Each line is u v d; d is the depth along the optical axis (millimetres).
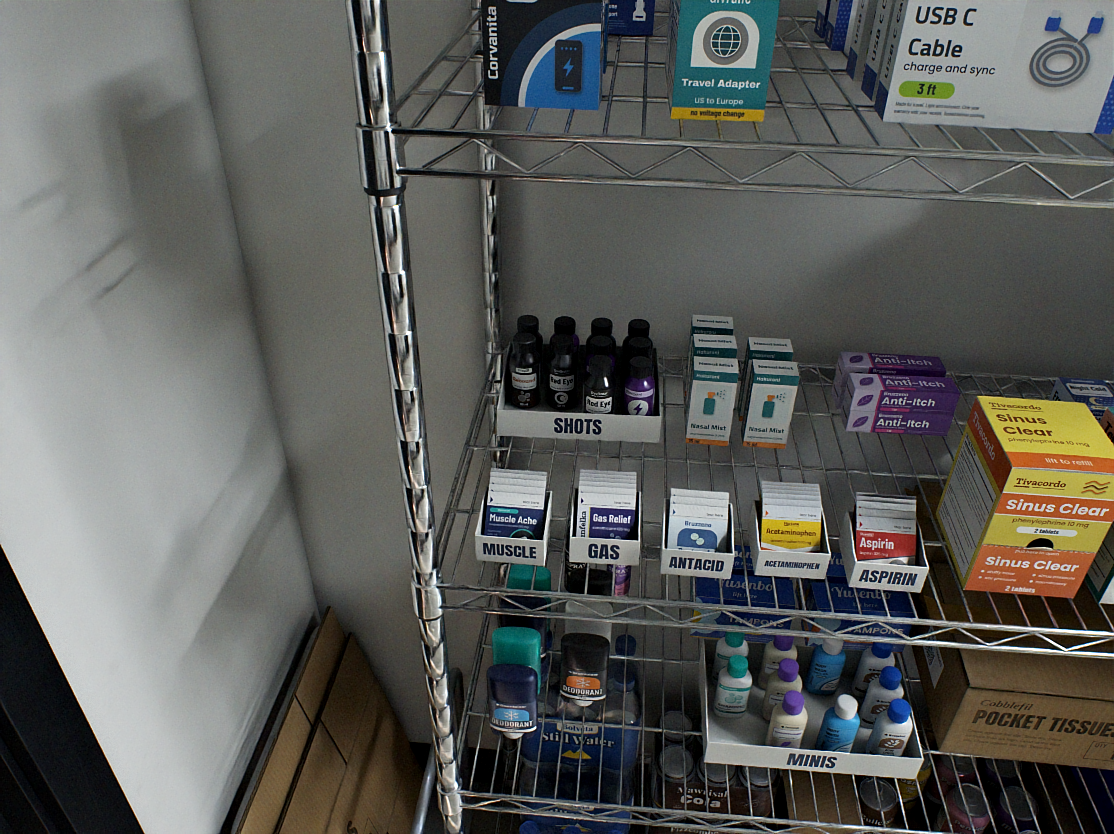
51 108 745
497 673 1007
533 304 1142
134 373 903
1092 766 1030
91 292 820
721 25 549
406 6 945
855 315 1108
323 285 1155
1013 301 1076
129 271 882
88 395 826
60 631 804
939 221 1027
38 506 763
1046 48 548
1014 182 992
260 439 1237
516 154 1029
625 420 976
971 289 1072
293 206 1093
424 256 1116
